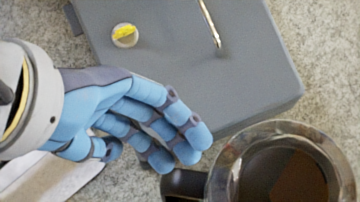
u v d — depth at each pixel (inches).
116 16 39.30
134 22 39.26
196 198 30.75
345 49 42.74
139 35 39.17
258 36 39.16
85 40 42.83
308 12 43.00
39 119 20.42
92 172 41.81
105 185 41.85
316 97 42.42
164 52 39.06
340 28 42.89
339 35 42.84
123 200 41.75
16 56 19.83
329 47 42.76
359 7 43.03
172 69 38.96
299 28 42.89
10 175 41.74
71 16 40.35
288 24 42.92
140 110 25.15
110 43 39.13
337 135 42.16
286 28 42.89
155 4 39.37
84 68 23.14
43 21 42.96
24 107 20.26
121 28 37.83
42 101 20.39
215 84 38.86
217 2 39.38
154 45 39.11
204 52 39.06
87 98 21.68
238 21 39.25
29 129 20.37
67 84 21.42
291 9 43.02
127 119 25.66
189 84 38.86
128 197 41.77
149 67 38.97
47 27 42.92
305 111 42.32
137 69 38.96
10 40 21.28
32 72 20.47
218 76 38.91
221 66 38.97
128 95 24.37
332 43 42.78
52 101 20.58
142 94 24.44
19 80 20.34
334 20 42.94
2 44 19.89
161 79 38.90
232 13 39.31
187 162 25.74
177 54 39.05
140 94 24.41
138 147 25.90
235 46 39.10
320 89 42.47
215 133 38.89
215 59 39.02
